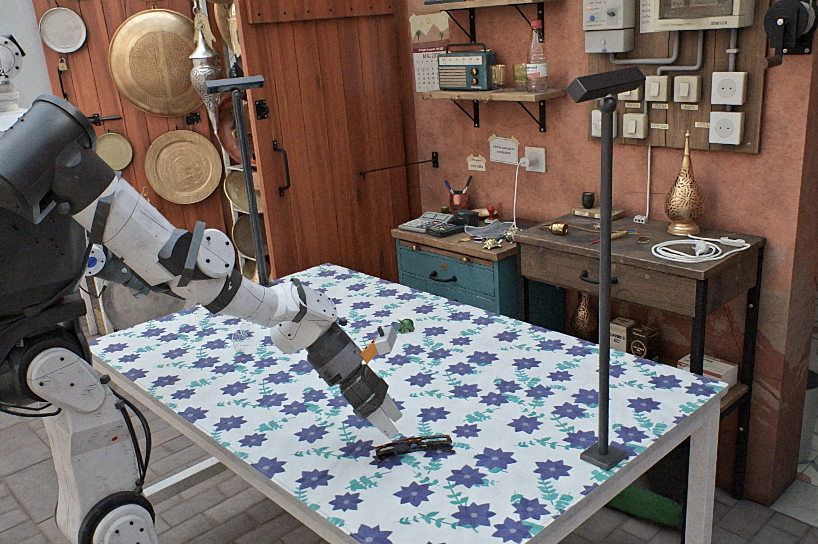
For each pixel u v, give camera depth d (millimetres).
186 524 2424
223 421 1576
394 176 3005
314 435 1495
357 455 1414
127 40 3882
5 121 1100
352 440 1466
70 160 1028
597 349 1769
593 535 2230
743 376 2207
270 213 2506
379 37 2816
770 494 2276
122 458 1400
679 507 2201
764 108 1983
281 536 2337
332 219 2751
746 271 2039
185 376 1796
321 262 2737
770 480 2264
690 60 2077
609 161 1164
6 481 2748
